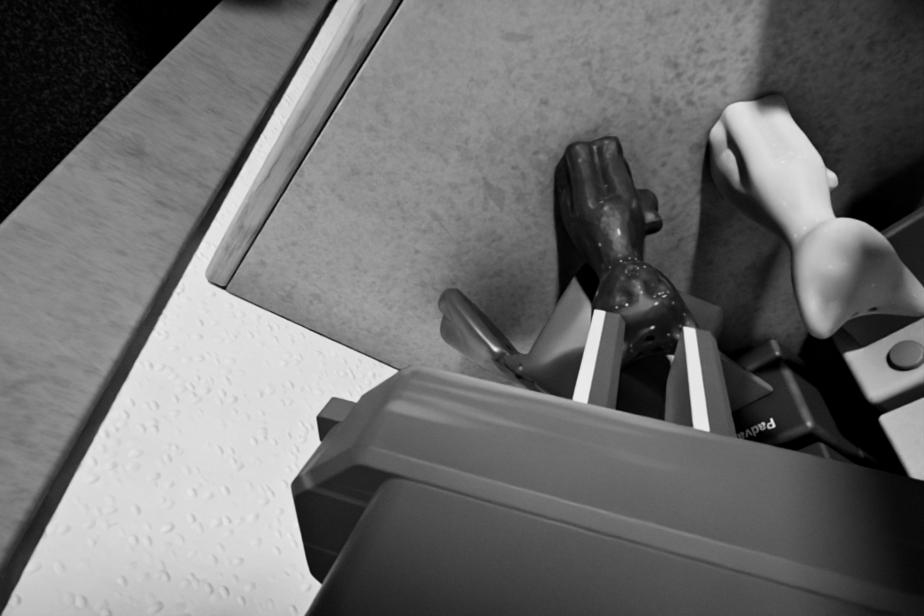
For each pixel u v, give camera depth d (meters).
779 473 0.083
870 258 0.172
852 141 0.247
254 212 0.285
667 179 0.265
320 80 0.233
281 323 0.343
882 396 0.274
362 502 0.090
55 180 0.287
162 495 0.248
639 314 0.186
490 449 0.085
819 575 0.069
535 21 0.214
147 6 0.898
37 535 0.213
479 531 0.076
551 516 0.077
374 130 0.250
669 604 0.067
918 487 0.081
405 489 0.081
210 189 0.351
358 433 0.090
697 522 0.075
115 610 0.215
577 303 0.246
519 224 0.287
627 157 0.257
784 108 0.226
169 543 0.240
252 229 0.293
